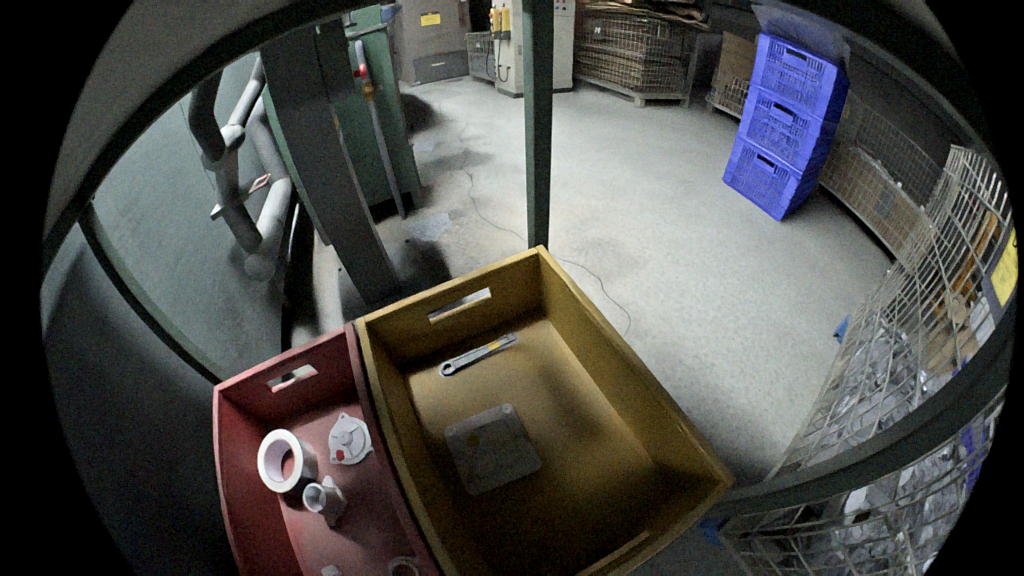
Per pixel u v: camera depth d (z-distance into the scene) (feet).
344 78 1.521
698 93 10.586
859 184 3.653
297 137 1.567
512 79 7.525
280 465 1.185
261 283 2.291
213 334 1.310
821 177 4.652
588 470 1.305
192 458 0.668
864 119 6.167
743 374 2.349
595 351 1.465
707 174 4.888
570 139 5.669
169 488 0.390
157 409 0.559
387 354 1.536
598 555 0.905
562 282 1.508
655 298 2.983
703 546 1.419
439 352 1.760
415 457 1.073
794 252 3.486
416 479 0.922
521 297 1.826
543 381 1.639
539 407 1.539
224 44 0.363
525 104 1.211
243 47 0.423
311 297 3.058
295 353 1.203
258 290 2.191
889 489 0.605
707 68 11.413
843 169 3.864
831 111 2.544
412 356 1.685
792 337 2.553
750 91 3.331
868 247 3.708
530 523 1.137
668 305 2.919
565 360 1.722
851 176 3.798
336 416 1.455
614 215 3.915
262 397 1.224
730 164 4.397
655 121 6.811
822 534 0.698
